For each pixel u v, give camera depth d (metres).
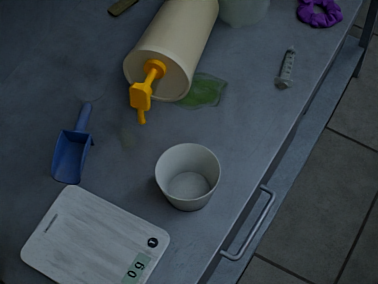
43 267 0.877
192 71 1.022
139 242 0.898
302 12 1.173
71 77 1.122
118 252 0.889
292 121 1.038
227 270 1.595
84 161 0.989
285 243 1.827
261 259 1.800
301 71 1.105
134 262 0.878
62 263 0.881
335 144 2.033
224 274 1.589
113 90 1.097
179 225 0.931
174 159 0.950
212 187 0.947
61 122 1.060
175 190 0.964
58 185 0.983
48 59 1.153
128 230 0.910
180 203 0.897
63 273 0.871
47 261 0.883
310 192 1.928
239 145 1.014
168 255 0.902
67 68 1.136
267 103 1.064
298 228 1.855
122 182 0.982
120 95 1.090
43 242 0.903
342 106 2.128
